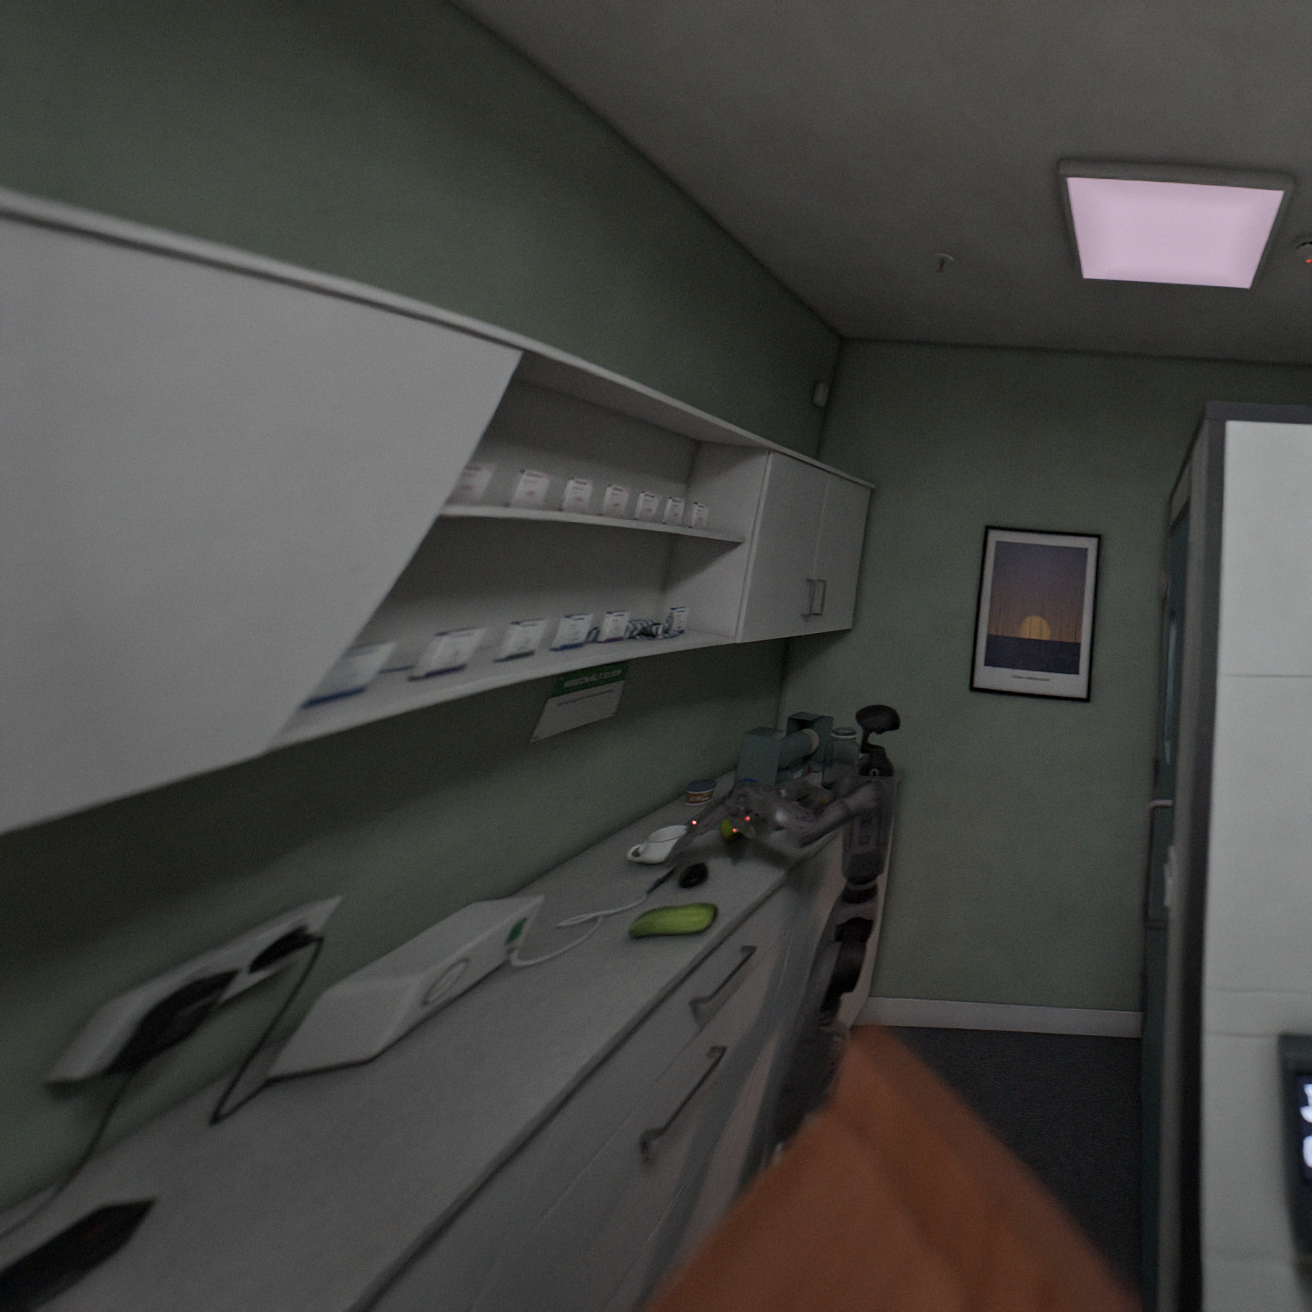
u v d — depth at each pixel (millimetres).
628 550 1497
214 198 854
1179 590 1664
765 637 1730
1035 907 2027
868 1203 420
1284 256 1924
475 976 1057
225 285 684
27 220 608
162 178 825
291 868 991
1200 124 1377
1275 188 1521
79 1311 762
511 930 1092
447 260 1061
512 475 1182
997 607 2425
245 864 952
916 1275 391
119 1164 899
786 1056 1239
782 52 1164
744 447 1794
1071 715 2296
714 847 1436
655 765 1596
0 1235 841
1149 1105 1375
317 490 747
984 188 1655
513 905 1115
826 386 2620
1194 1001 858
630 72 1202
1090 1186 1497
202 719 708
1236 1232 784
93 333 631
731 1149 1307
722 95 1279
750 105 1316
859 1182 430
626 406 1380
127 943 890
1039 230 1857
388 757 1056
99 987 882
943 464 2635
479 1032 984
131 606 662
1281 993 866
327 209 932
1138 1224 1440
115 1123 922
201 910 931
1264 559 1127
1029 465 2646
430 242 1037
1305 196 1614
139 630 668
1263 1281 774
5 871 810
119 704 668
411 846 1108
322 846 1013
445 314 833
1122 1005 1922
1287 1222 788
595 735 1408
